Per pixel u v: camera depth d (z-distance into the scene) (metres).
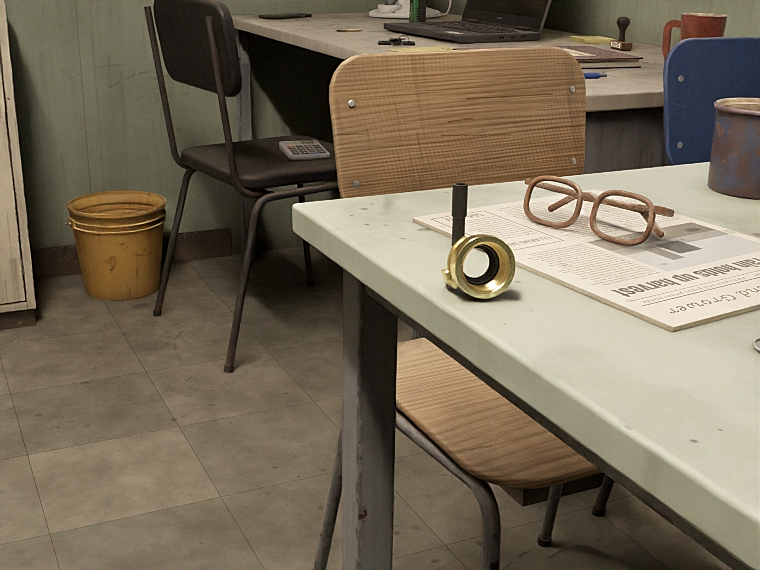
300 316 2.691
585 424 0.534
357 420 0.927
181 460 1.951
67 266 2.972
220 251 3.164
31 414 2.125
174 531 1.720
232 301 2.792
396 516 1.775
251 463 1.944
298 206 0.901
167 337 2.538
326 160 2.437
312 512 1.783
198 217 3.112
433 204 0.913
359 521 0.961
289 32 2.456
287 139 2.676
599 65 1.871
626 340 0.612
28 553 1.652
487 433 1.115
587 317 0.648
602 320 0.643
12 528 1.720
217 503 1.806
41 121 2.828
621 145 1.645
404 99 1.284
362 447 0.936
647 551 1.684
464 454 1.069
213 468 1.924
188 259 3.127
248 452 1.985
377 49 2.124
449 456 1.098
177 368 2.360
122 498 1.817
